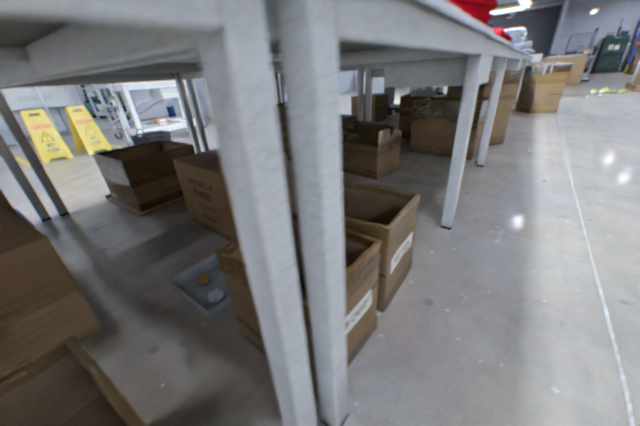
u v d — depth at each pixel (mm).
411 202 968
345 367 595
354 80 12247
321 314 487
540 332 875
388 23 408
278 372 465
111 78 1995
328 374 563
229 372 818
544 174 2084
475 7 1123
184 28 215
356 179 2220
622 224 1406
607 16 13416
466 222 1514
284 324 398
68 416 550
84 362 480
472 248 1296
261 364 835
